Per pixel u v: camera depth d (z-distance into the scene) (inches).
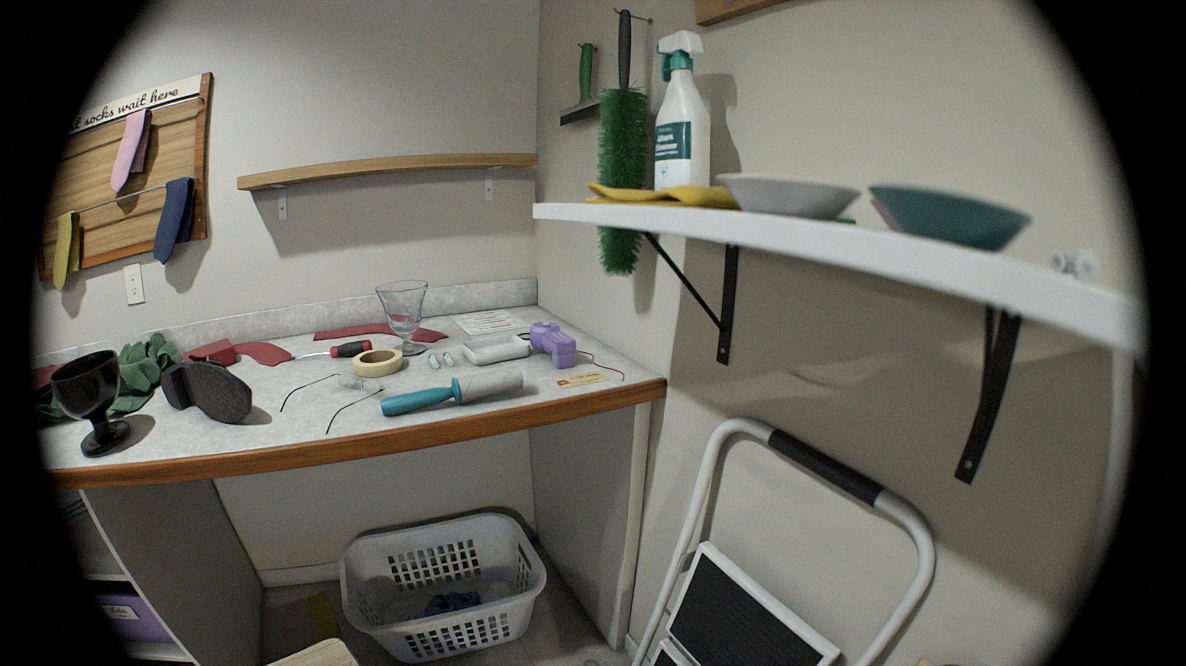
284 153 34.31
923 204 6.29
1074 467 7.81
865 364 17.09
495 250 48.52
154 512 22.42
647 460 34.84
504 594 50.80
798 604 20.98
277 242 36.65
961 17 8.77
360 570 43.40
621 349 36.35
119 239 25.51
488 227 47.39
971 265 5.21
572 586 51.50
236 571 36.16
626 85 26.34
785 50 17.28
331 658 23.04
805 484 20.73
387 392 27.70
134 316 28.91
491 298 49.08
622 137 26.94
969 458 12.27
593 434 39.49
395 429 23.08
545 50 41.67
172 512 25.78
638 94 26.73
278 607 40.58
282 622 38.44
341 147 37.21
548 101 42.59
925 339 14.19
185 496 29.53
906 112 12.81
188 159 28.19
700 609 25.04
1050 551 8.16
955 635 11.46
